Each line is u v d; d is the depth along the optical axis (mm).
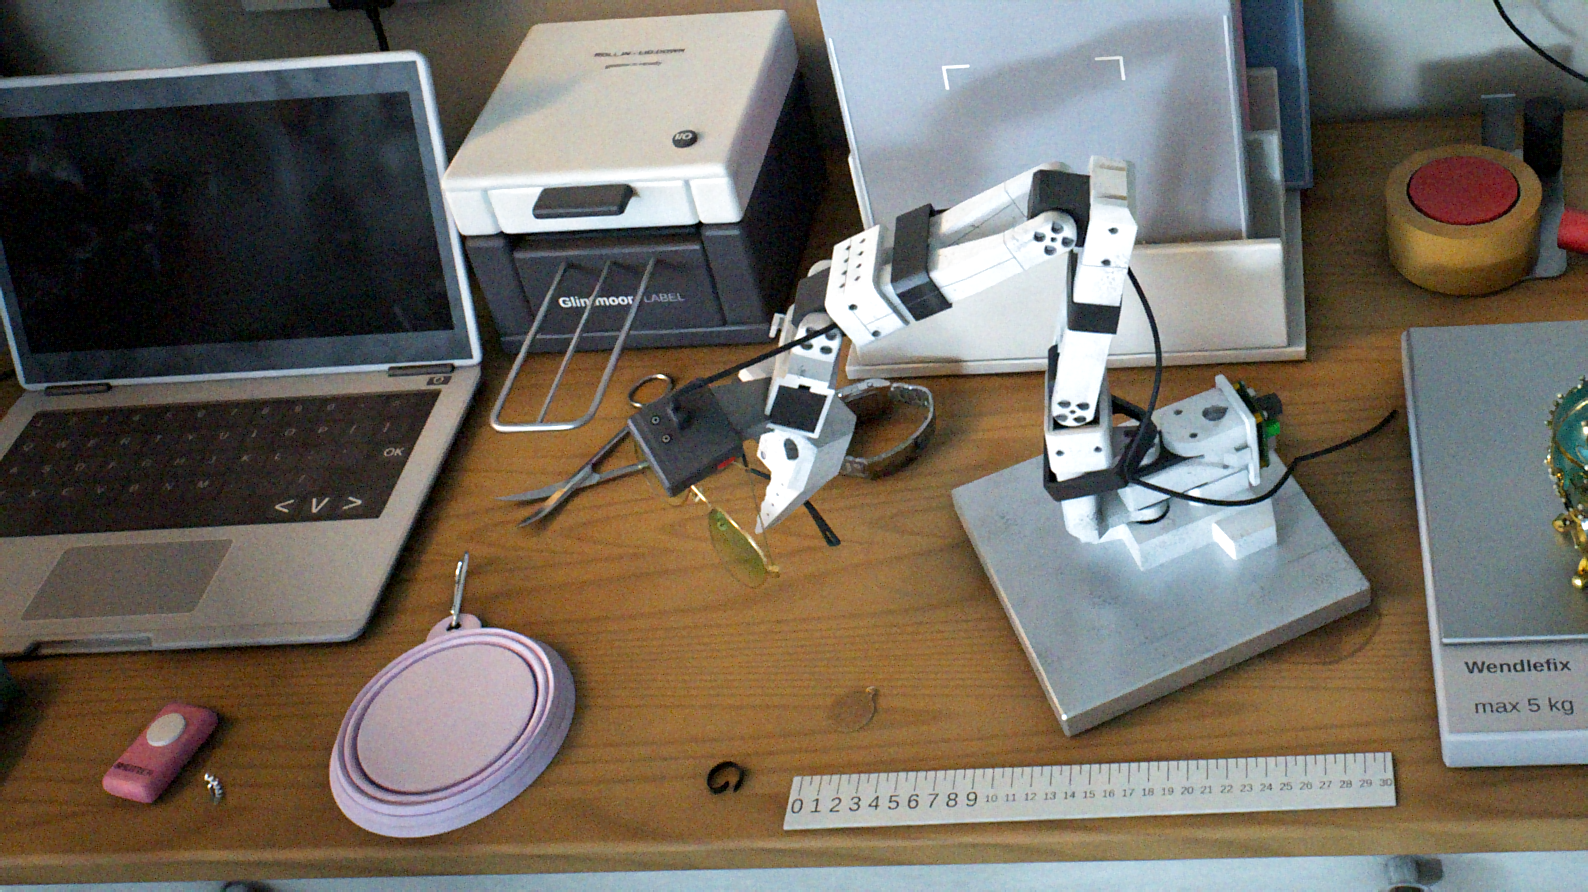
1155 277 1162
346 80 1200
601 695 1029
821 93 1440
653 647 1053
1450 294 1242
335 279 1237
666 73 1271
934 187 1153
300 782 998
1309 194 1346
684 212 1195
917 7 1081
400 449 1190
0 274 1248
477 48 1428
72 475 1197
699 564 1102
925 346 1201
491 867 961
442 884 1016
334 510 1150
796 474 981
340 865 965
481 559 1121
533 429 1092
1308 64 1410
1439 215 1227
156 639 1076
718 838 947
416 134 1208
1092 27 1085
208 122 1212
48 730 1043
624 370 1253
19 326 1257
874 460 1136
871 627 1051
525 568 1112
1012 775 960
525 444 1201
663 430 923
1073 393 968
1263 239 1151
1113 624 1014
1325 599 1016
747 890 1010
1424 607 1028
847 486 1144
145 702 1053
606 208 1167
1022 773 960
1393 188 1259
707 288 1229
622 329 1159
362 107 1205
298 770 1005
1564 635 963
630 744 1000
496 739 993
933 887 1002
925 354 1205
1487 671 954
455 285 1235
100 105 1213
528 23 1414
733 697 1020
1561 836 915
